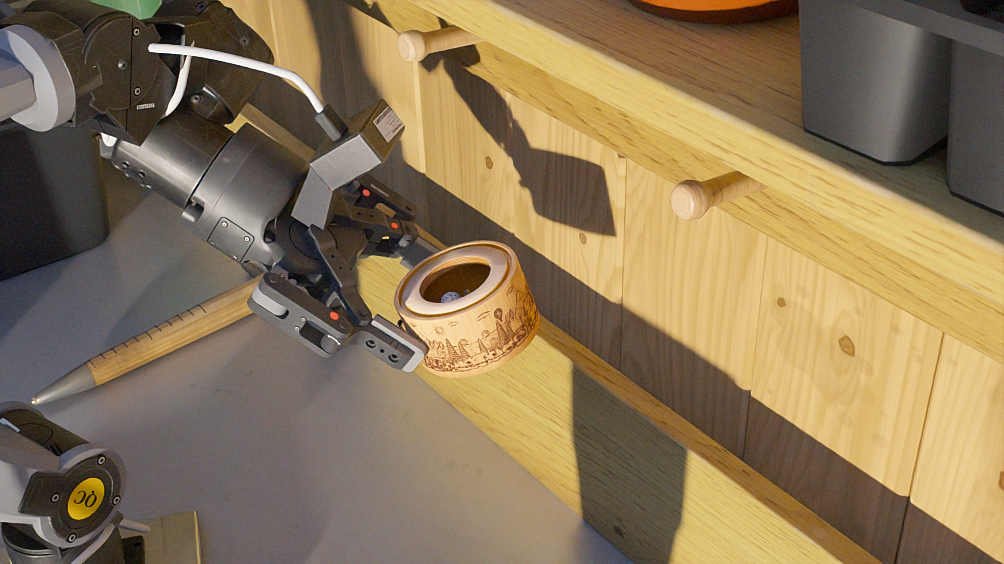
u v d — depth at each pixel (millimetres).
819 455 763
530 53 538
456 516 902
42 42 641
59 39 643
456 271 794
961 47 373
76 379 1013
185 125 728
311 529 895
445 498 917
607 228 856
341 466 949
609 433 820
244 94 757
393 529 893
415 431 980
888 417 702
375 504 914
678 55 498
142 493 931
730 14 516
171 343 1058
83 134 1142
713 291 789
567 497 901
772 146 439
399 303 757
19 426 742
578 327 934
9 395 1032
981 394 642
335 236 760
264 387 1031
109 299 1143
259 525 900
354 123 708
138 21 674
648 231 821
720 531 757
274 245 729
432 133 1008
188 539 871
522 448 930
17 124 1094
